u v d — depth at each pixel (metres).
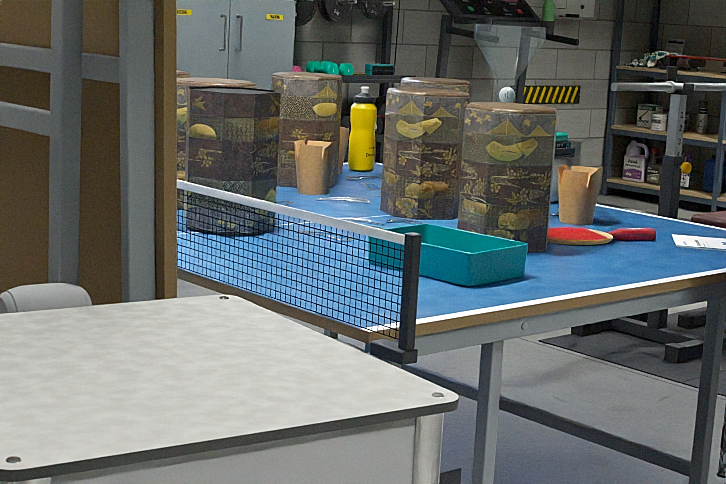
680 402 4.219
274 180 2.594
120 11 1.542
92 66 1.636
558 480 3.454
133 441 1.013
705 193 8.495
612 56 8.895
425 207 2.863
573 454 3.666
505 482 3.420
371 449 1.139
